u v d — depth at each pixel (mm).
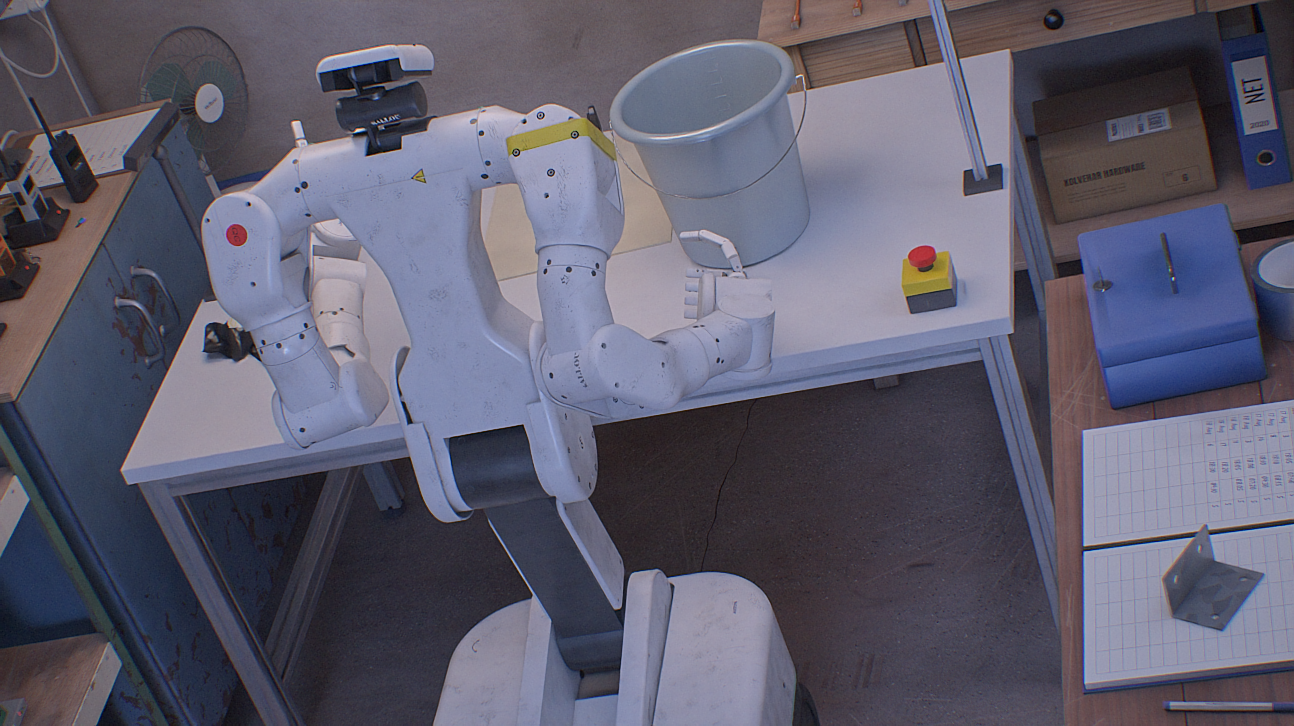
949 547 4092
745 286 3222
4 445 3623
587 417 3311
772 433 4519
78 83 4934
